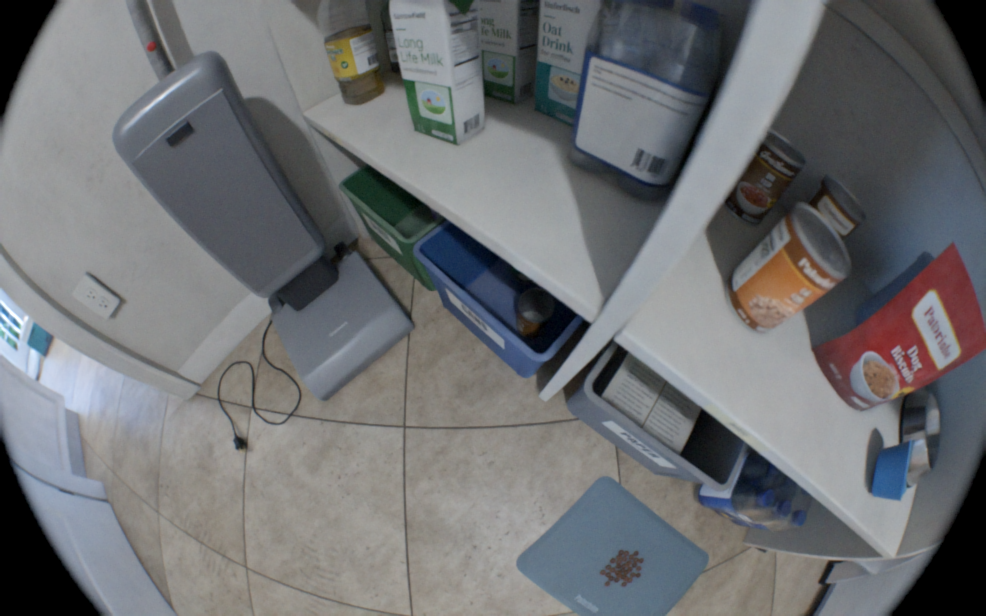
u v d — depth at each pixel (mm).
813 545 179
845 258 131
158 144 188
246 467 475
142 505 299
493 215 288
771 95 61
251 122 296
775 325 193
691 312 228
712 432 423
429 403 599
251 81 366
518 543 435
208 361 577
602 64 213
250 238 389
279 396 586
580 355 317
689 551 378
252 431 528
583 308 242
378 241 778
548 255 262
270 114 444
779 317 182
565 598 356
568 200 300
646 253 159
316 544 402
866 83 111
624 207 295
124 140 142
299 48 375
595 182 316
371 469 514
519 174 322
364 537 428
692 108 193
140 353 377
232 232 355
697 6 130
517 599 362
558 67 325
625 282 189
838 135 187
